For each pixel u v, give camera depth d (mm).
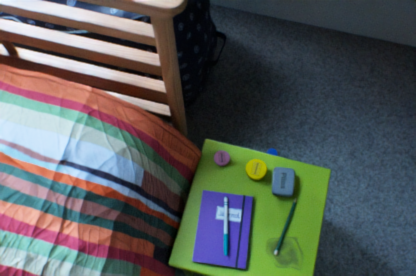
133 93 1061
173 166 1064
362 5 1606
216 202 1102
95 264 869
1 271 849
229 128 1604
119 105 956
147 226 989
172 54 854
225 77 1687
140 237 969
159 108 1137
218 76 1689
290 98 1650
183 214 1106
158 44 821
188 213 1106
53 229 854
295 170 1147
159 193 1011
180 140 1057
